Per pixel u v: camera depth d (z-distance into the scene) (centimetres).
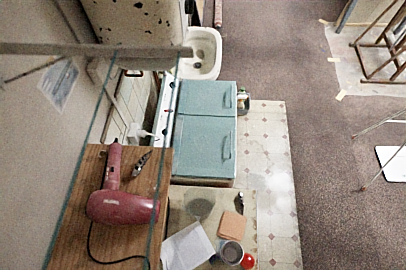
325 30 285.2
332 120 225.9
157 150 72.3
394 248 173.4
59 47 35.8
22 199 50.1
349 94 239.4
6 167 45.9
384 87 242.1
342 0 311.5
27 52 37.0
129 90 105.9
